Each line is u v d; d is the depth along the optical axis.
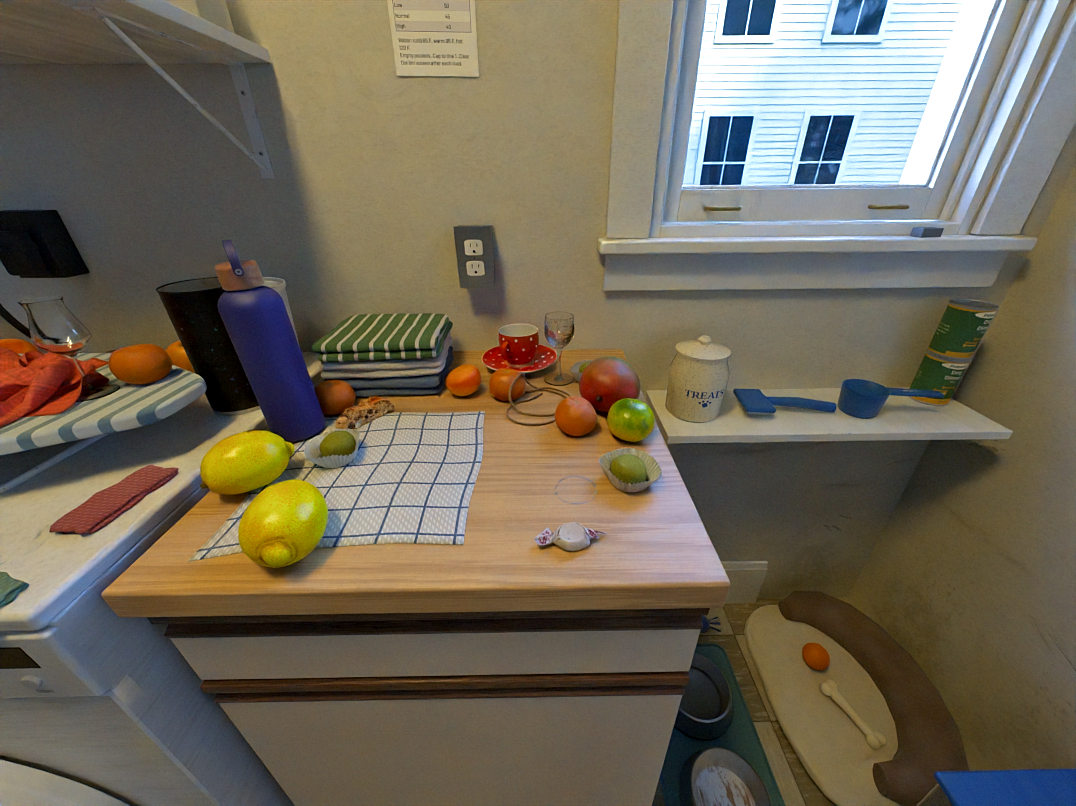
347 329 0.755
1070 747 0.792
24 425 0.481
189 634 0.447
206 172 0.761
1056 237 0.804
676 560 0.417
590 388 0.642
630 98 0.701
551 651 0.475
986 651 0.942
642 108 0.708
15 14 0.479
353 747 0.579
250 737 0.562
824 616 1.189
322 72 0.693
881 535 1.233
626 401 0.594
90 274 0.845
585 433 0.607
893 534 1.190
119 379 0.558
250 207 0.790
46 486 0.510
